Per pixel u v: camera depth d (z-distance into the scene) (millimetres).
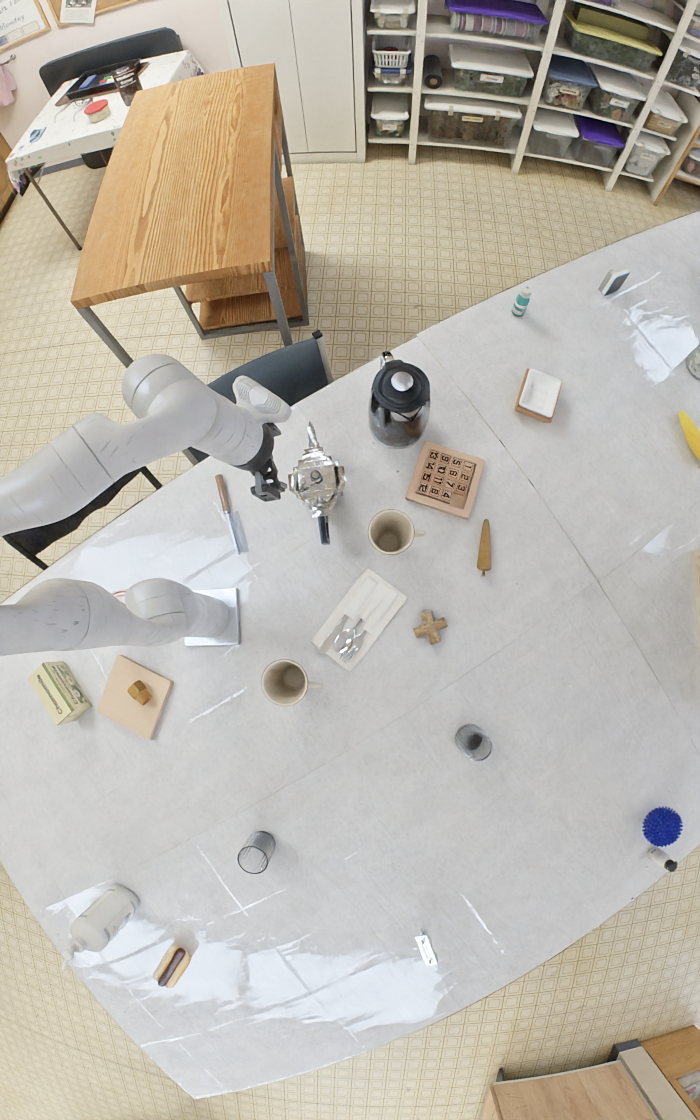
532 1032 1443
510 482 1104
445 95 1841
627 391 1145
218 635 1035
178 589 786
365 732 1009
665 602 1046
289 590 1068
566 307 1193
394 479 1109
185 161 1031
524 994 1489
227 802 985
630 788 970
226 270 959
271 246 982
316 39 1462
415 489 1084
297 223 1834
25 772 995
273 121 1086
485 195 2163
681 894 1544
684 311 1195
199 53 1680
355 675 1033
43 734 1013
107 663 1043
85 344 2037
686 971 1459
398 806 980
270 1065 842
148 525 1100
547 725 1004
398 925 926
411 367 958
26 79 1553
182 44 1604
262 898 942
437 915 929
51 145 1425
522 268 2066
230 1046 855
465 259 2076
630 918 1537
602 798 969
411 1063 1428
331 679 1032
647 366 1159
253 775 996
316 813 979
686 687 1008
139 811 981
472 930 919
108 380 1994
